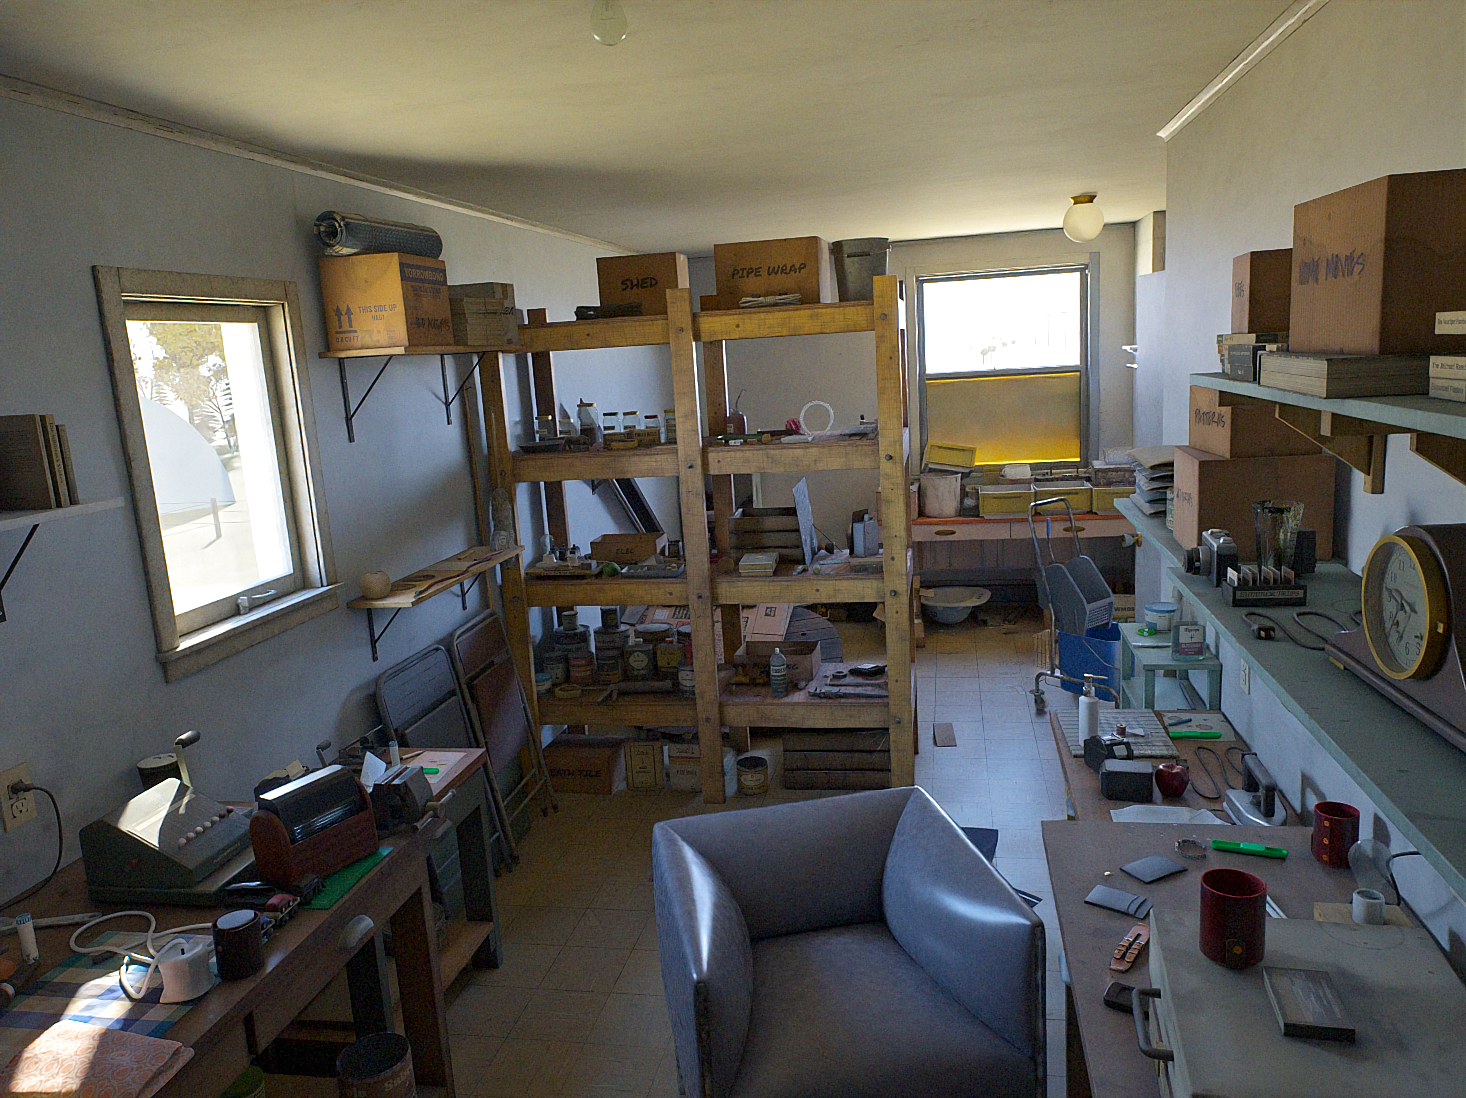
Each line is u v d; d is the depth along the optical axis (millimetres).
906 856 2436
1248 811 2225
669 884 2272
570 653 4679
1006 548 7130
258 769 2844
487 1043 2923
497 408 4206
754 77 2464
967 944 2157
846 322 3926
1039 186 4659
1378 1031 1167
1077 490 6450
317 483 3112
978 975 2133
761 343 7187
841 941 2415
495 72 2286
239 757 2770
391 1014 2657
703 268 7161
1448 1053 1127
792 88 2592
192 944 1745
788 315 3961
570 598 4348
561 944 3392
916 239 6819
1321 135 2095
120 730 2379
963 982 2175
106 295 2350
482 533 4184
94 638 2314
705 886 2291
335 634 3211
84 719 2283
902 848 2472
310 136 2793
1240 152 2663
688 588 4205
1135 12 2143
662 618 5767
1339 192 1256
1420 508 1693
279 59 2099
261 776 2855
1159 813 2334
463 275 4124
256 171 2898
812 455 4047
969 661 6051
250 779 2811
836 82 2560
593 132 2956
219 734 2697
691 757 4455
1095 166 4179
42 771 2176
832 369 7133
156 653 2492
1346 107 1963
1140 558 4523
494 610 4180
